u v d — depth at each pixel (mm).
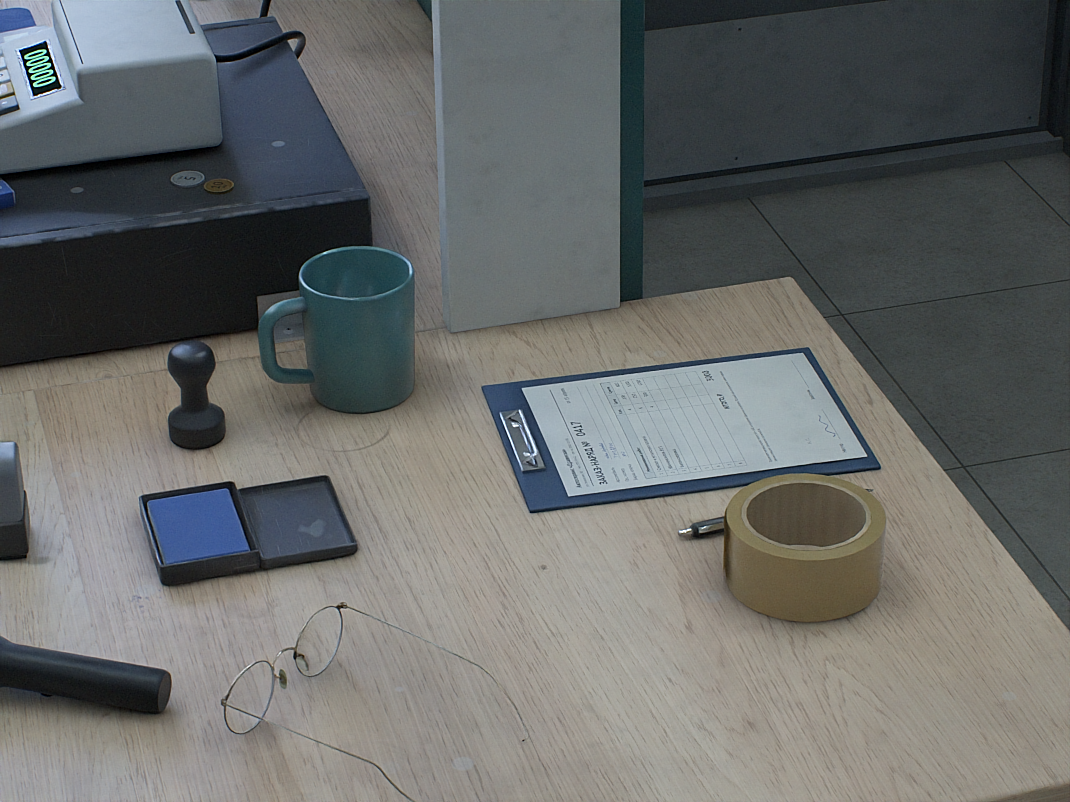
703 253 3799
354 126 2358
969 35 3962
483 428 1923
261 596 1748
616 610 1729
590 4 1939
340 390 1933
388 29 2541
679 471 1862
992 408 3428
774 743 1610
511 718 1634
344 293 1972
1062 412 3417
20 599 1749
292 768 1596
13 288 1975
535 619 1722
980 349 3556
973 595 1738
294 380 1938
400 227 2192
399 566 1775
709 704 1644
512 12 1926
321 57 2487
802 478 1771
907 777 1581
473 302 2033
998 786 1573
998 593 1739
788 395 1945
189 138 2070
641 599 1739
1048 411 3419
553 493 1843
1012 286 3703
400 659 1687
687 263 3774
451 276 2017
